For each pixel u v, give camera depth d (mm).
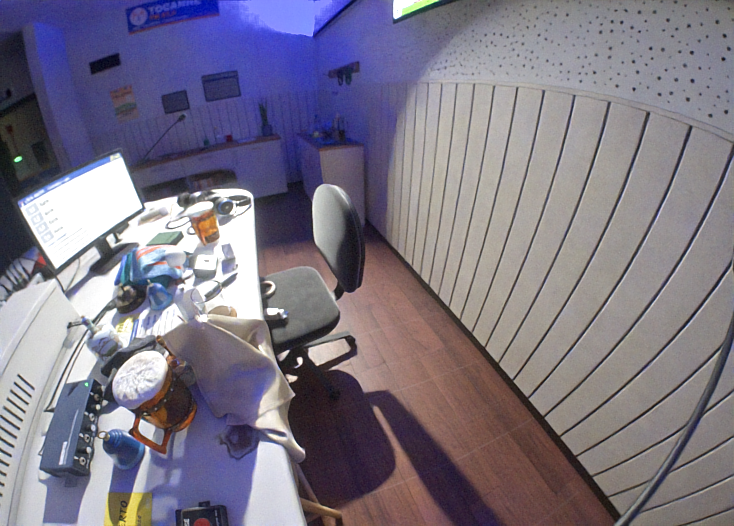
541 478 800
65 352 475
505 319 1124
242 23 2232
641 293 538
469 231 1232
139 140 2473
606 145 543
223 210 1068
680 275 423
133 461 307
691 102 293
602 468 662
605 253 631
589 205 648
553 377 898
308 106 3116
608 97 485
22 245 2012
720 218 304
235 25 2216
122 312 605
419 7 918
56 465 230
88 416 334
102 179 756
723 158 265
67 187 614
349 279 896
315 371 1185
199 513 256
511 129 844
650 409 512
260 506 296
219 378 436
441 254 1515
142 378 314
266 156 2887
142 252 684
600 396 692
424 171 1456
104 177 764
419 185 1547
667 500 384
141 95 2210
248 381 463
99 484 263
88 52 1621
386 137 1765
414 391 1202
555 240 798
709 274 348
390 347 1424
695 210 360
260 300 679
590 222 658
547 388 933
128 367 327
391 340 1463
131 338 539
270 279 1186
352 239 812
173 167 2501
